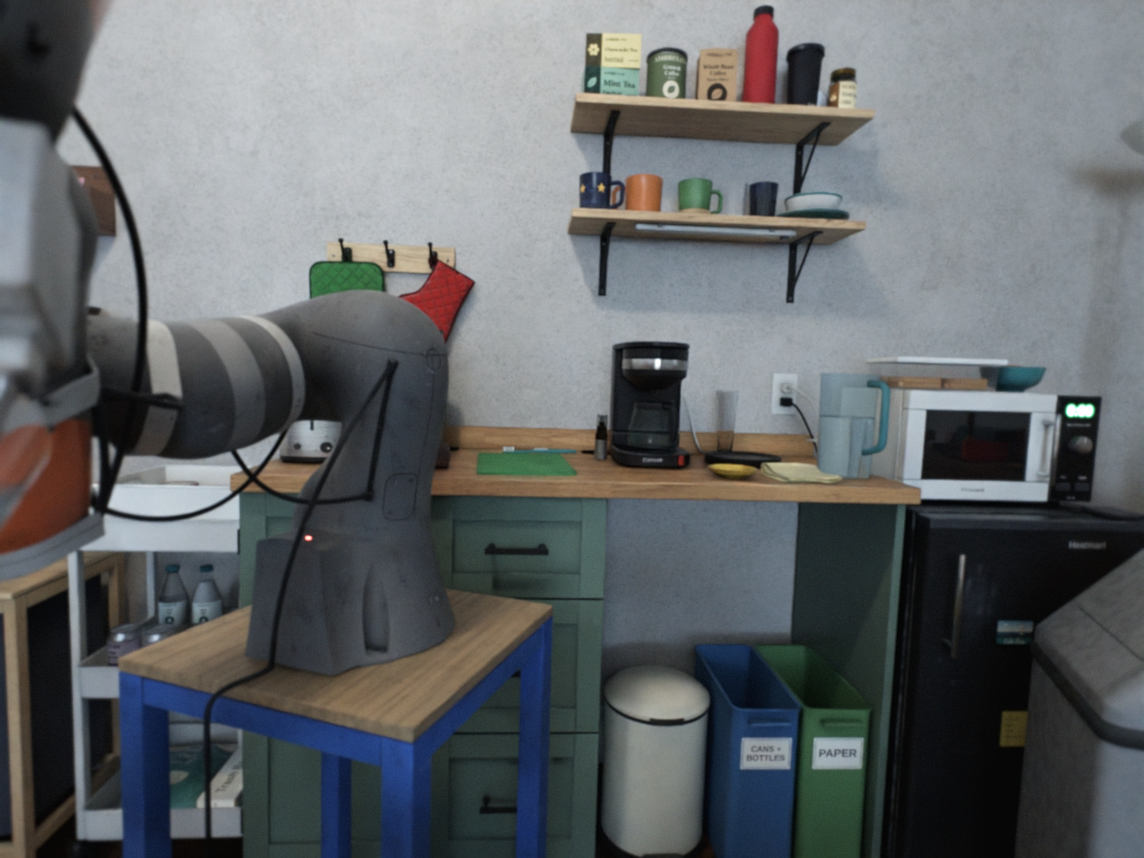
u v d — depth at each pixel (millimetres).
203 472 1684
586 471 1410
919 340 1850
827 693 1651
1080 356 1883
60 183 212
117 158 1674
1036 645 1245
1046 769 1169
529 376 1791
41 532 458
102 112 1662
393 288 1746
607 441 1611
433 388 800
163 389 568
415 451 803
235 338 637
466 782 1358
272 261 1720
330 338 764
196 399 593
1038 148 1819
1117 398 1902
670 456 1475
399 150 1714
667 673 1604
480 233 1747
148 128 1672
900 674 1440
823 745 1439
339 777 1117
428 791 676
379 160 1713
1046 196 1833
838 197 1641
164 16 1650
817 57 1613
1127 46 1808
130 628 1469
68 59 227
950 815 1408
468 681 745
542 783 994
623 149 1749
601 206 1606
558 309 1778
